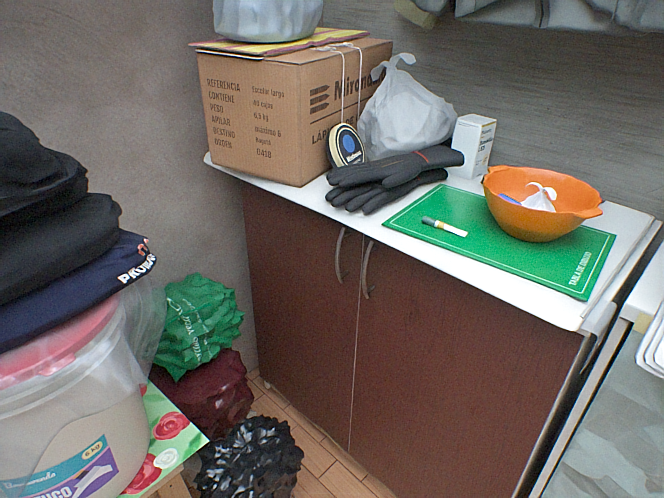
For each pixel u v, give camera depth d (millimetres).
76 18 781
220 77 816
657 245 831
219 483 883
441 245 671
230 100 829
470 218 748
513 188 758
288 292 1113
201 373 1077
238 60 779
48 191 535
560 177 732
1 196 499
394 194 786
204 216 1151
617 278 649
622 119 794
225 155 904
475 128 847
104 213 621
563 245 679
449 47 968
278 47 779
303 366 1208
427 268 751
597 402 677
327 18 1170
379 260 829
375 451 1110
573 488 777
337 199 758
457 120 872
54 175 563
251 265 1197
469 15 748
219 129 878
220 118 863
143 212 1021
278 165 844
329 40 912
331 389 1147
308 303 1065
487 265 634
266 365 1381
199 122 1035
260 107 802
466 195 827
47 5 744
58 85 800
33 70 764
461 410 827
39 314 543
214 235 1200
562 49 819
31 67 761
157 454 828
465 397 806
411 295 804
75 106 833
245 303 1403
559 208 729
